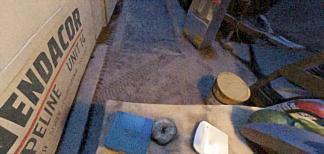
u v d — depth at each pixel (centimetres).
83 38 94.7
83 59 97.6
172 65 173.1
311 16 208.6
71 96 81.6
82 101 95.1
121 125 35.9
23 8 37.8
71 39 76.4
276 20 231.5
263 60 175.0
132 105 53.1
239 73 157.7
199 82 151.4
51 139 55.4
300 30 206.4
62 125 68.6
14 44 35.7
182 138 41.9
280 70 97.4
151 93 143.7
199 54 187.4
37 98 47.3
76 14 79.7
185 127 44.9
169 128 43.0
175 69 168.0
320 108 75.8
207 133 41.2
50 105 56.4
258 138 22.1
